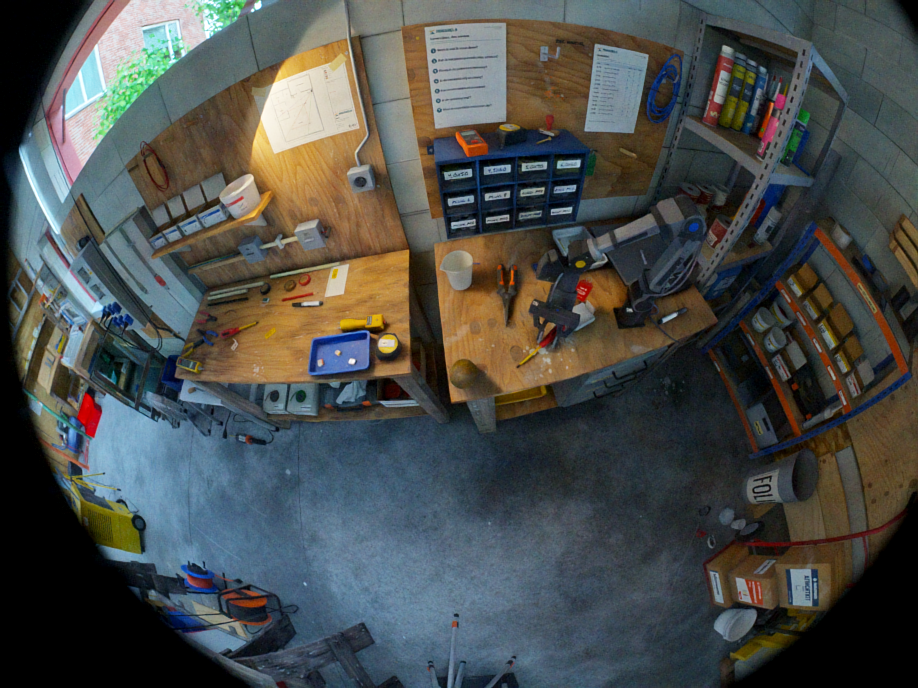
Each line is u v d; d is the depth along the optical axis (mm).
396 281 920
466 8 501
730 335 1470
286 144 625
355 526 875
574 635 415
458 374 617
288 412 1065
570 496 1029
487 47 578
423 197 908
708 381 1363
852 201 534
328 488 1003
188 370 594
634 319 745
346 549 765
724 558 491
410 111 686
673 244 571
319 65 502
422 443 1249
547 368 700
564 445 1228
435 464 1171
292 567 582
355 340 756
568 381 998
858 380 381
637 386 1421
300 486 973
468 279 863
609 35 575
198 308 806
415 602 594
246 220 609
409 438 1264
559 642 391
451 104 681
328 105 590
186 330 951
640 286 687
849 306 598
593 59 631
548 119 709
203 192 604
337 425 1276
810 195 747
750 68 551
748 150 604
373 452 1191
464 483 1103
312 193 768
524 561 793
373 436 1255
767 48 439
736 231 680
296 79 505
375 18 468
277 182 698
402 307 846
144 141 360
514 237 1062
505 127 689
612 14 536
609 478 1070
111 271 499
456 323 805
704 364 1451
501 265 927
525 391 1252
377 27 488
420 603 593
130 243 480
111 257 443
